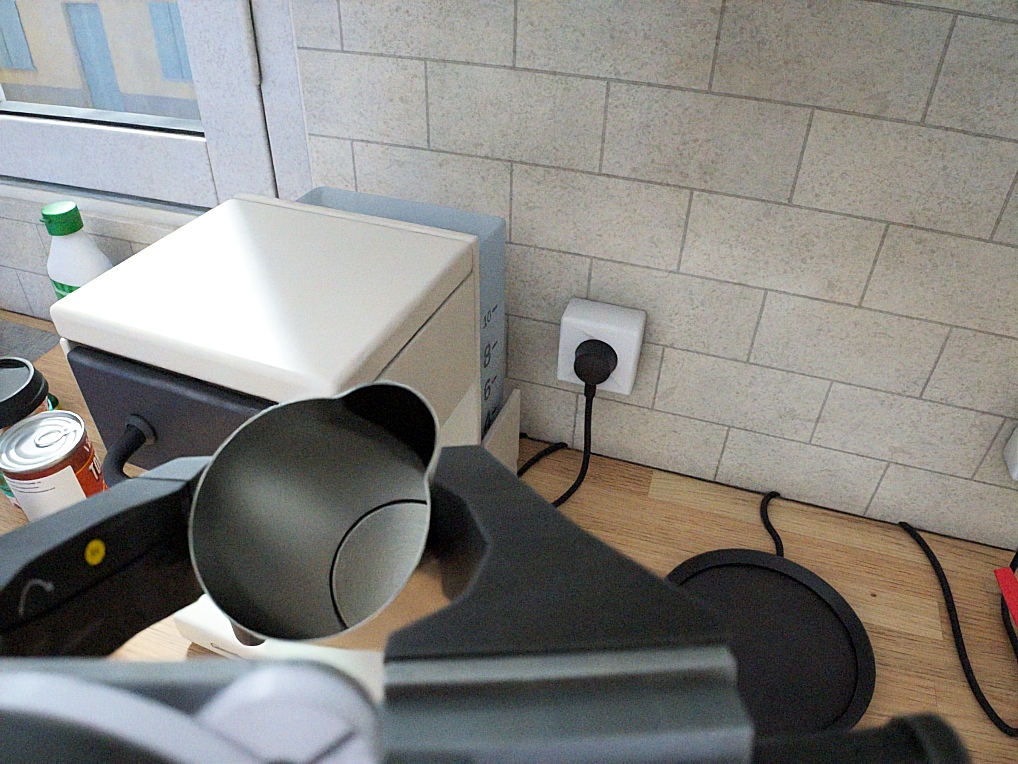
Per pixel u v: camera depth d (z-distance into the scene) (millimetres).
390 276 402
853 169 499
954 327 541
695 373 643
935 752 69
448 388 457
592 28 501
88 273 715
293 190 684
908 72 451
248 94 637
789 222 537
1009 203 476
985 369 552
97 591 122
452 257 422
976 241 499
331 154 630
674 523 667
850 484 660
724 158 525
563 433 736
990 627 576
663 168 544
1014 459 559
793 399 626
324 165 638
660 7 478
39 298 889
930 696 526
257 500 169
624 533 656
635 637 82
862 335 570
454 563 135
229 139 672
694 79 499
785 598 582
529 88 541
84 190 780
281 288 389
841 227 526
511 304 663
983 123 453
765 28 465
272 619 158
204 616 529
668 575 591
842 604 572
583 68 519
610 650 81
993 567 629
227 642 515
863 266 538
